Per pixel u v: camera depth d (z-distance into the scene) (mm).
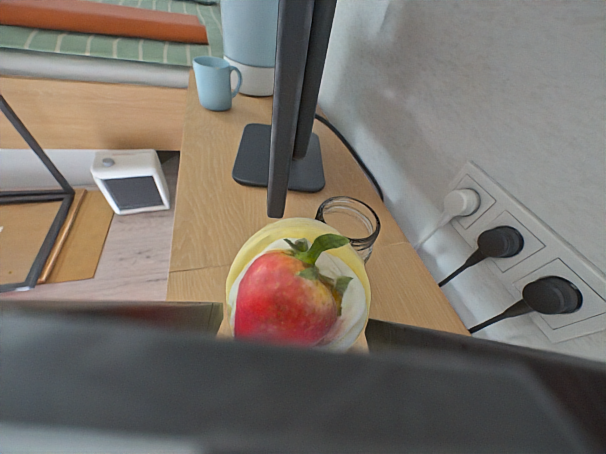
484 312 327
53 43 715
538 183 256
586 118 218
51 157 920
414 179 427
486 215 303
